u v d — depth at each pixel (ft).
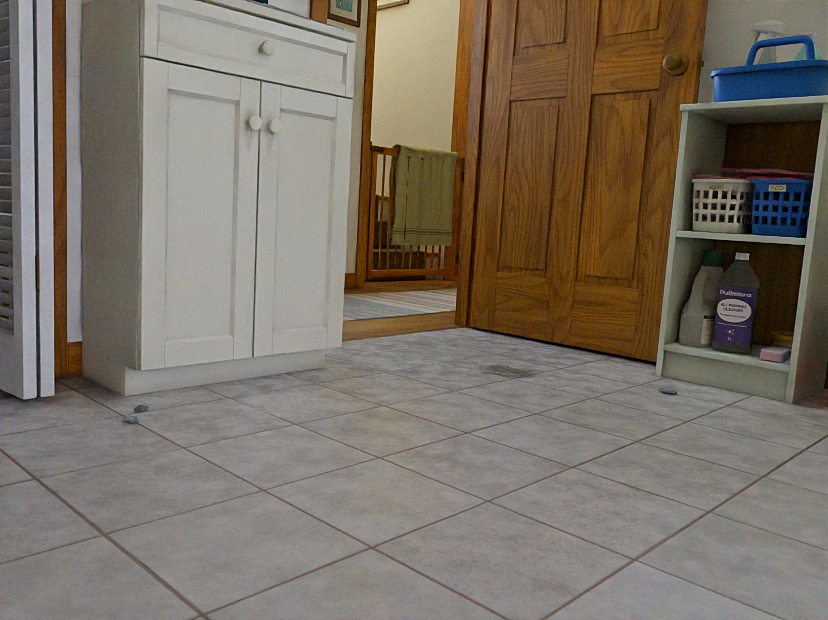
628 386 6.637
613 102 7.871
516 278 8.891
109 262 5.396
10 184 4.942
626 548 3.307
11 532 3.119
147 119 4.937
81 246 5.784
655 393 6.415
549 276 8.573
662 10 7.448
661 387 6.673
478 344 8.369
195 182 5.283
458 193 15.556
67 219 5.680
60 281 5.656
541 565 3.098
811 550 3.399
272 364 6.266
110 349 5.466
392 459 4.315
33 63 4.781
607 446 4.806
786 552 3.362
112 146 5.255
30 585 2.709
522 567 3.070
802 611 2.843
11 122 4.747
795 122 7.046
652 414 5.693
